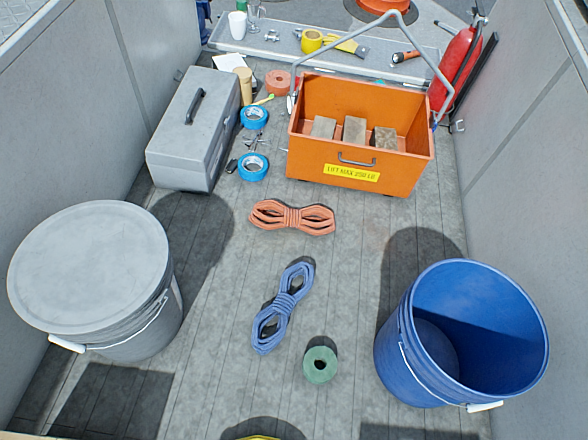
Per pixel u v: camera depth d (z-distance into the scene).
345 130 1.443
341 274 1.221
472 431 0.998
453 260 0.867
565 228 0.862
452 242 1.334
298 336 1.092
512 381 0.805
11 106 0.751
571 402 0.758
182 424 0.943
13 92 0.749
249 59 1.825
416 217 1.378
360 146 1.208
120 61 1.120
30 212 0.857
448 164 1.552
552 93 0.999
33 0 0.810
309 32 1.815
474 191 1.351
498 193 1.183
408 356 0.806
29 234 0.791
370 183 1.360
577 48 0.932
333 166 1.313
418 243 1.315
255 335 1.018
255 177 1.381
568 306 0.811
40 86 0.819
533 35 1.143
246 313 1.118
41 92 0.825
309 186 1.415
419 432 0.985
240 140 1.514
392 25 3.839
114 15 1.048
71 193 0.996
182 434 0.931
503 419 0.962
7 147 0.759
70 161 0.968
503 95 1.263
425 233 1.345
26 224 0.851
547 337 0.780
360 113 1.515
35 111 0.817
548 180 0.952
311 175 1.372
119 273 0.763
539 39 1.107
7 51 0.718
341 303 1.165
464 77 1.489
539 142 1.018
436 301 1.052
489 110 1.346
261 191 1.377
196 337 1.065
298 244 1.269
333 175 1.354
